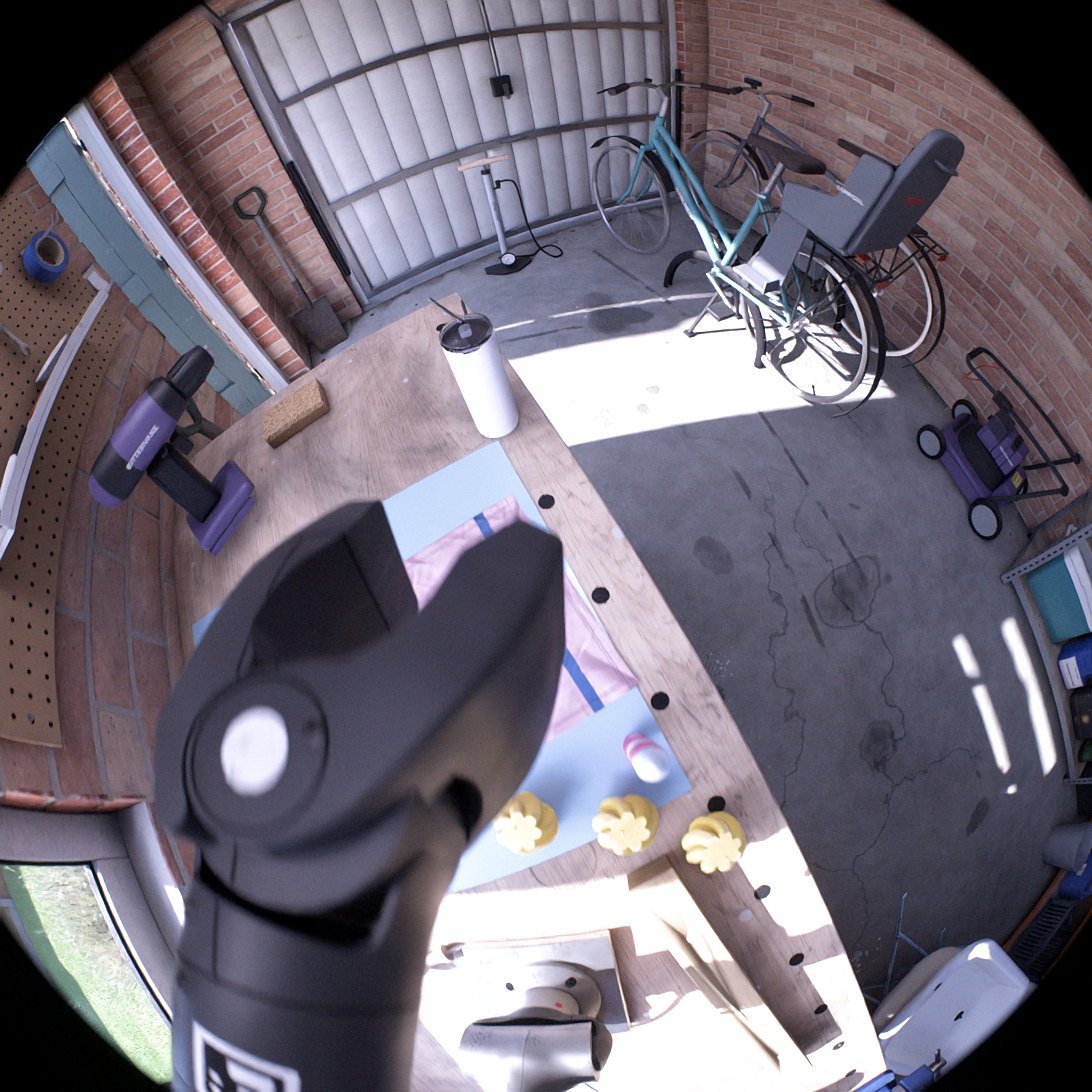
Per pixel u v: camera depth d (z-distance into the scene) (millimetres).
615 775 376
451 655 89
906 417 1407
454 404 547
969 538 1195
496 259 2018
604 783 375
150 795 302
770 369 1495
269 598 104
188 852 305
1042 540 1019
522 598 104
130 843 274
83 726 253
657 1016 268
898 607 1175
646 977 292
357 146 1222
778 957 275
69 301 299
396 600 168
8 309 154
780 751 1100
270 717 77
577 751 388
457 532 479
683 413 1523
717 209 2053
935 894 764
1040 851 611
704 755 372
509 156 1592
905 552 1231
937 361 1334
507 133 1458
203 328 1240
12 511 166
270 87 707
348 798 66
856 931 806
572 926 326
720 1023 250
